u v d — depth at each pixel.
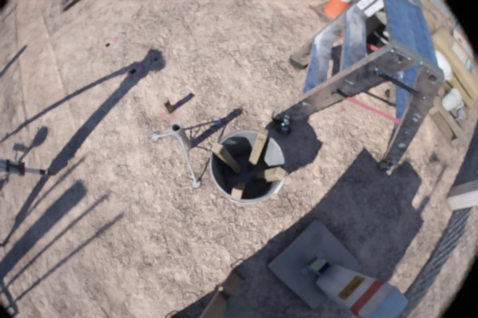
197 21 1.471
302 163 1.185
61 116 1.344
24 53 1.603
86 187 1.208
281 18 1.448
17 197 1.214
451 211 1.031
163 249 1.109
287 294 1.019
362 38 0.758
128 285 1.061
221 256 1.089
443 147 1.151
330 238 1.025
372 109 0.831
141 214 1.158
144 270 1.081
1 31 1.901
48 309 1.002
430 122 1.202
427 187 1.097
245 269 1.066
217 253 1.094
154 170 1.214
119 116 1.308
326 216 1.109
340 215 1.105
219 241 1.109
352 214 1.101
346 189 1.136
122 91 1.353
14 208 1.194
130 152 1.247
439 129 1.185
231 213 1.141
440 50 1.041
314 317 0.970
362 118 1.231
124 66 1.404
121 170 1.223
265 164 1.182
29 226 1.158
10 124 1.381
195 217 1.144
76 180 1.222
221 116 1.271
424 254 0.989
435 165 1.126
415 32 0.506
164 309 1.022
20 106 1.415
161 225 1.140
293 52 1.363
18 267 1.078
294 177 1.169
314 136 1.217
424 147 1.162
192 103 1.300
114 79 1.383
